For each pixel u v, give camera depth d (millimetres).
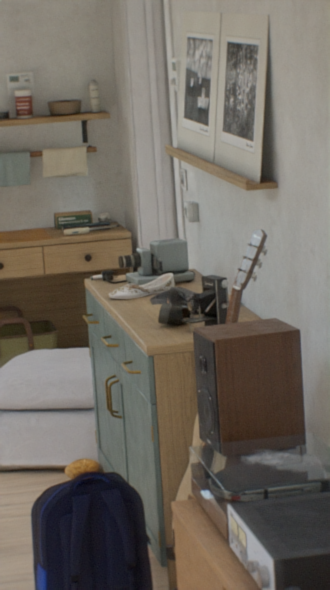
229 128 5698
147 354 5312
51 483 6705
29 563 5801
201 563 4282
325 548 3808
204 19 6095
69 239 7830
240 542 4054
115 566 5255
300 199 5070
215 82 5910
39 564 5230
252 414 4719
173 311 5546
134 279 6303
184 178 6702
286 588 3771
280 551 3808
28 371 6903
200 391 4796
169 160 7817
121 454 6053
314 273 4996
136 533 5291
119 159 8232
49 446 6799
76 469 5211
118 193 8257
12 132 8120
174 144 6820
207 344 4710
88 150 8120
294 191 5129
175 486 5394
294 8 4936
